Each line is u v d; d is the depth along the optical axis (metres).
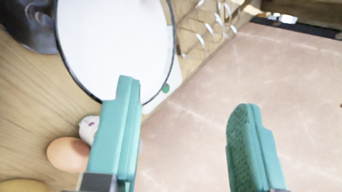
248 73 0.488
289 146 0.403
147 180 0.454
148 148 0.482
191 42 0.395
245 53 0.511
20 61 0.227
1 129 0.257
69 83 0.280
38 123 0.285
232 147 0.118
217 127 0.457
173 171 0.445
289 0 0.477
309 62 0.458
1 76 0.223
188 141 0.462
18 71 0.231
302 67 0.458
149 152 0.478
